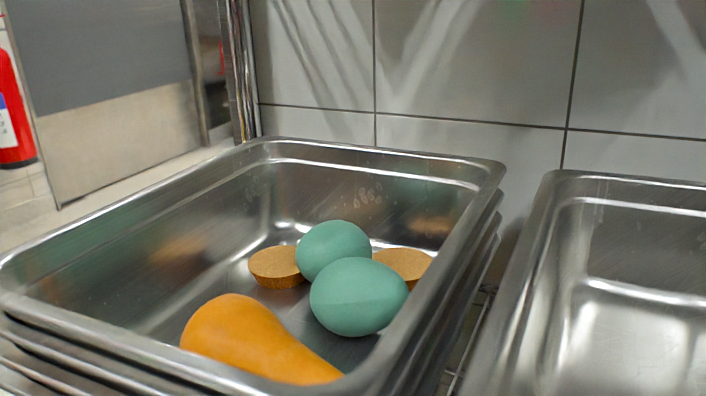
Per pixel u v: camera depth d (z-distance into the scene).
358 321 0.363
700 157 0.459
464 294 0.352
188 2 2.893
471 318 0.625
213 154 3.085
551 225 0.386
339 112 0.599
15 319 0.323
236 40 0.581
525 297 0.297
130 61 2.649
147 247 0.415
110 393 0.274
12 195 2.174
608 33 0.455
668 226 0.407
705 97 0.441
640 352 0.369
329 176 0.529
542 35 0.478
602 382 0.344
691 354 0.366
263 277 0.450
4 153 1.970
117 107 2.617
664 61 0.444
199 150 3.168
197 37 3.008
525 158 0.526
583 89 0.480
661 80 0.450
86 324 0.255
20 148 1.993
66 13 2.305
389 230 0.515
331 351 0.381
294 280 0.457
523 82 0.500
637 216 0.414
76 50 2.373
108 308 0.385
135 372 0.255
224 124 3.334
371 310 0.359
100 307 0.379
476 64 0.513
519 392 0.264
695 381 0.342
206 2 2.894
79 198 2.499
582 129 0.493
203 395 0.240
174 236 0.440
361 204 0.521
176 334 0.405
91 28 2.426
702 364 0.356
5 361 0.301
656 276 0.421
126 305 0.399
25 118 2.005
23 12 2.138
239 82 0.601
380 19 0.538
